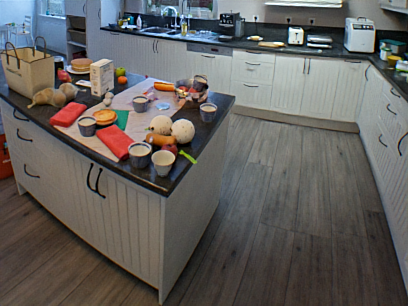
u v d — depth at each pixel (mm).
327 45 2325
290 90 2382
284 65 2418
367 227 973
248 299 728
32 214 1227
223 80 2794
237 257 982
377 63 1720
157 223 710
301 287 734
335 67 2132
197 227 1052
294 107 2355
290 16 2896
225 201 1438
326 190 1381
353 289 643
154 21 3970
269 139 2177
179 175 731
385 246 806
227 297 753
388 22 2249
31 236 1057
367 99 1827
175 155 794
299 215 1212
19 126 1212
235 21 2930
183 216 849
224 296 761
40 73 1271
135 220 766
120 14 4226
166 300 757
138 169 760
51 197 1107
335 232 1011
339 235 982
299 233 1072
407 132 996
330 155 1775
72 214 1009
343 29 2534
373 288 611
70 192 987
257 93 2578
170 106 1259
